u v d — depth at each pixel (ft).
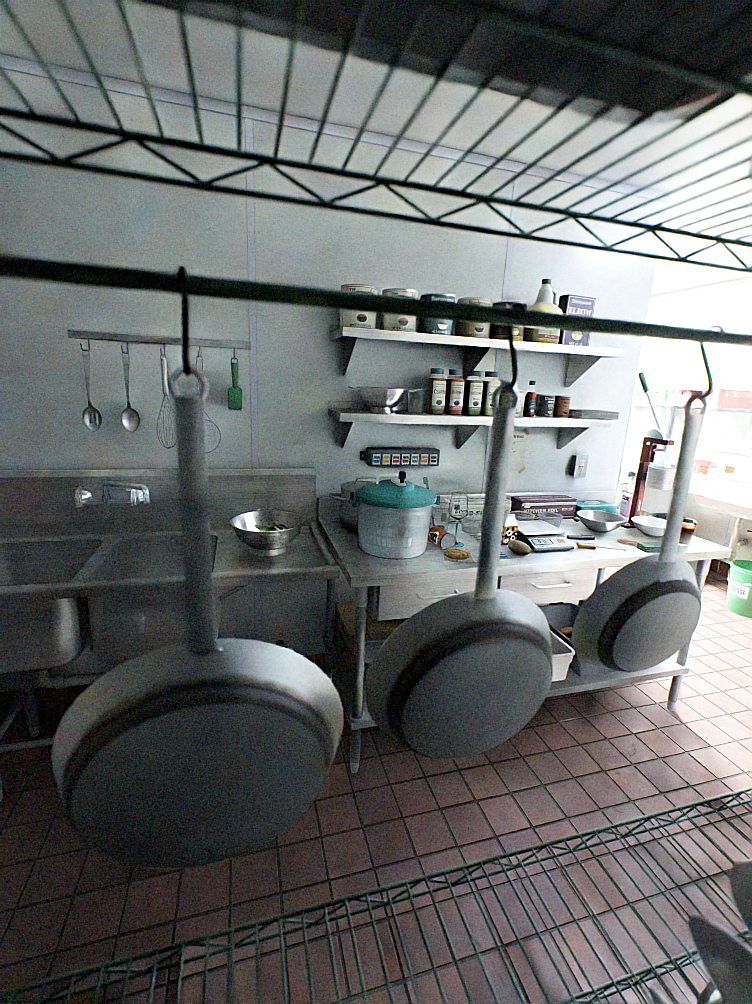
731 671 9.074
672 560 1.970
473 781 6.249
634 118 0.966
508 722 1.940
